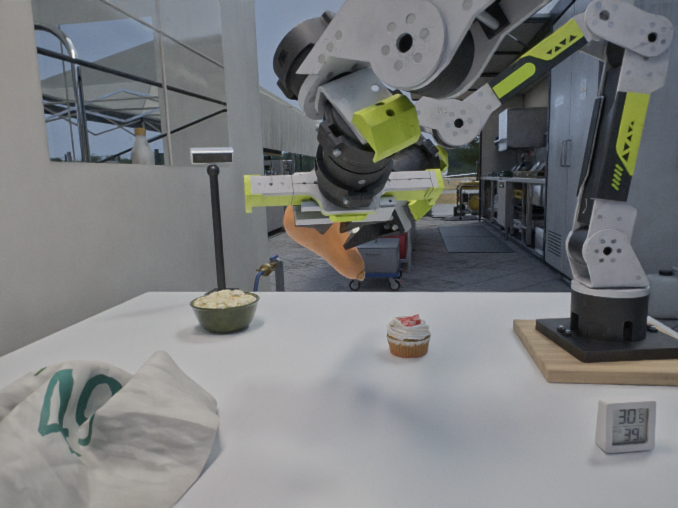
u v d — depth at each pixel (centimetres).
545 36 524.3
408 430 49.4
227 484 41.6
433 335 78.2
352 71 37.4
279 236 824.2
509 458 44.0
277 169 929.5
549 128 449.2
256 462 44.7
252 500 39.4
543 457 44.0
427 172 46.4
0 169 86.6
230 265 190.8
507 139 659.7
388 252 399.7
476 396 56.4
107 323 90.8
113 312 98.5
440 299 100.5
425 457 44.6
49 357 73.8
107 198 115.7
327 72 35.6
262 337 79.9
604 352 60.4
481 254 578.2
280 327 85.0
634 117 59.6
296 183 43.5
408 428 49.8
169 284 143.8
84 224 108.2
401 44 31.6
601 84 64.7
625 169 60.8
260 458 45.3
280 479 42.0
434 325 83.4
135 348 76.6
